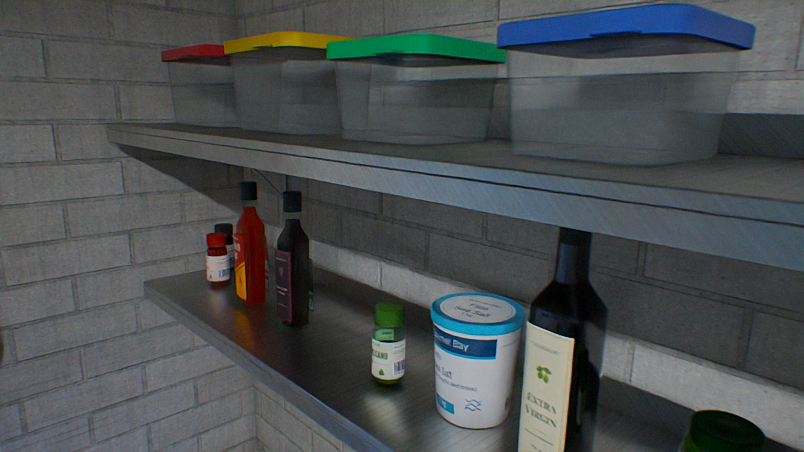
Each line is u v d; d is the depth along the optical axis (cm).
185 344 125.3
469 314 61.5
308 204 110.1
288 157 57.6
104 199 108.1
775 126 50.6
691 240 29.5
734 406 57.2
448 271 84.5
